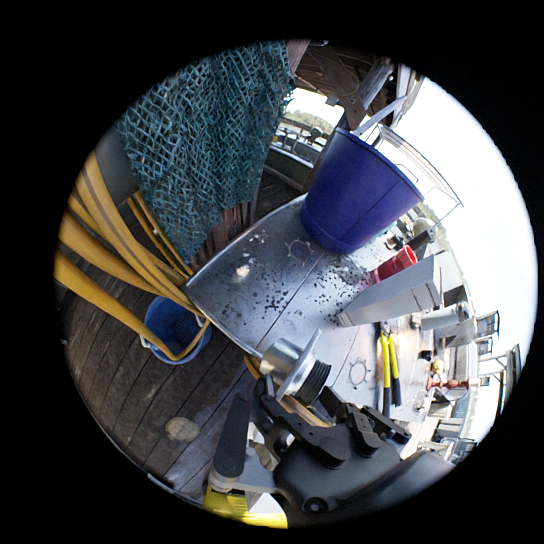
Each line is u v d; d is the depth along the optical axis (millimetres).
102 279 521
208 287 243
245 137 119
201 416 610
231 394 794
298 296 306
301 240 372
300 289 314
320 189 276
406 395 303
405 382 322
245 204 281
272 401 72
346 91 435
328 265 372
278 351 126
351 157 174
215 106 54
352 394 255
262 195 1712
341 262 396
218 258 271
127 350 524
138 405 360
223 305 242
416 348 403
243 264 288
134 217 879
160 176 62
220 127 87
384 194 192
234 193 212
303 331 279
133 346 570
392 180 162
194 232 156
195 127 58
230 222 298
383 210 225
